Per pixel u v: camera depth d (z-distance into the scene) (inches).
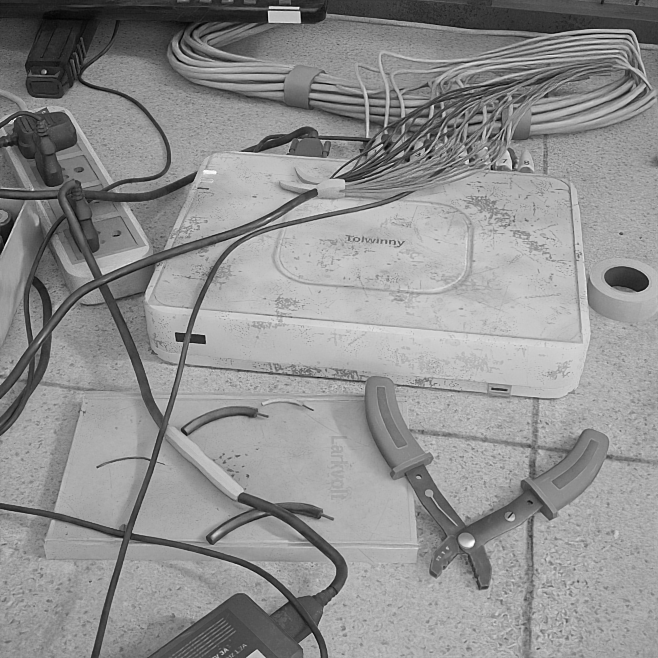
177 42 39.84
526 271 27.58
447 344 25.59
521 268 27.68
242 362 26.89
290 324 25.92
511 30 42.66
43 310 28.71
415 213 29.64
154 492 23.43
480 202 30.09
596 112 36.05
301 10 38.68
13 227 28.36
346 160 31.82
